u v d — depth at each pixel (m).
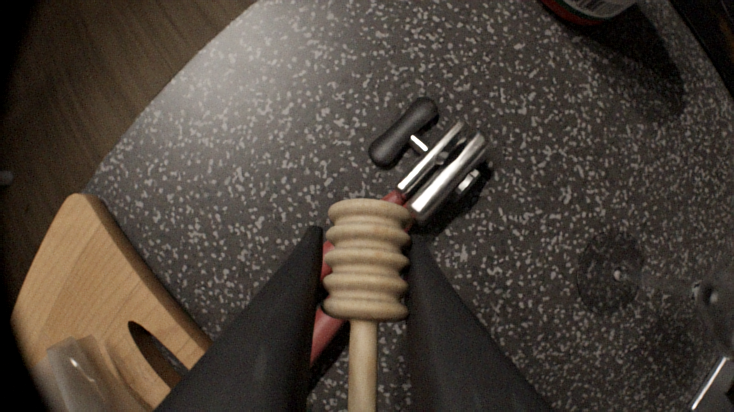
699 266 0.282
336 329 0.197
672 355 0.275
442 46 0.239
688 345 0.279
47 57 0.845
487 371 0.066
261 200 0.213
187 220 0.202
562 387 0.250
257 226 0.212
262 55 0.215
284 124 0.217
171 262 0.198
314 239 0.094
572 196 0.255
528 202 0.248
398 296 0.091
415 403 0.073
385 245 0.091
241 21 0.212
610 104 0.265
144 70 0.964
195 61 0.205
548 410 0.059
